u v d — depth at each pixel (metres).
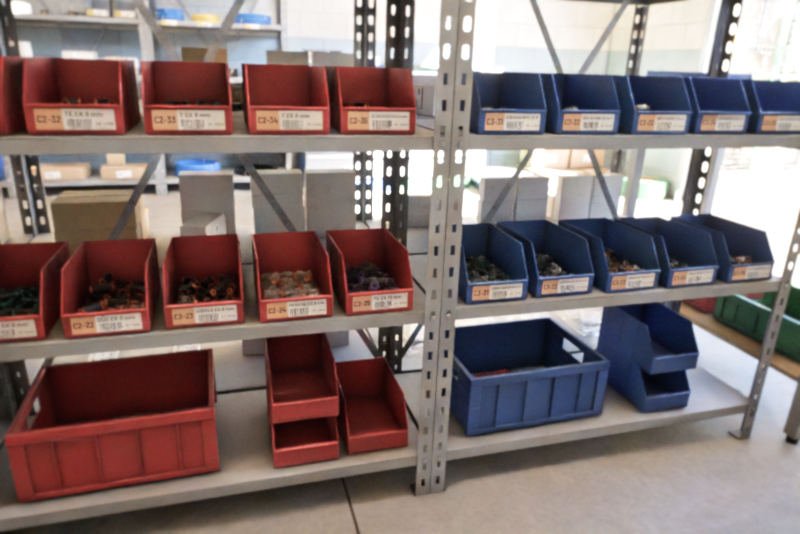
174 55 1.341
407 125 1.150
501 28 5.309
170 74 1.217
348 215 1.803
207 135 1.057
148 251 1.319
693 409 1.636
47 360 1.488
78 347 1.104
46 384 1.407
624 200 2.339
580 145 1.253
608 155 5.778
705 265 1.519
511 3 5.260
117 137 1.005
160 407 1.536
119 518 1.345
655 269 1.450
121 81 1.016
